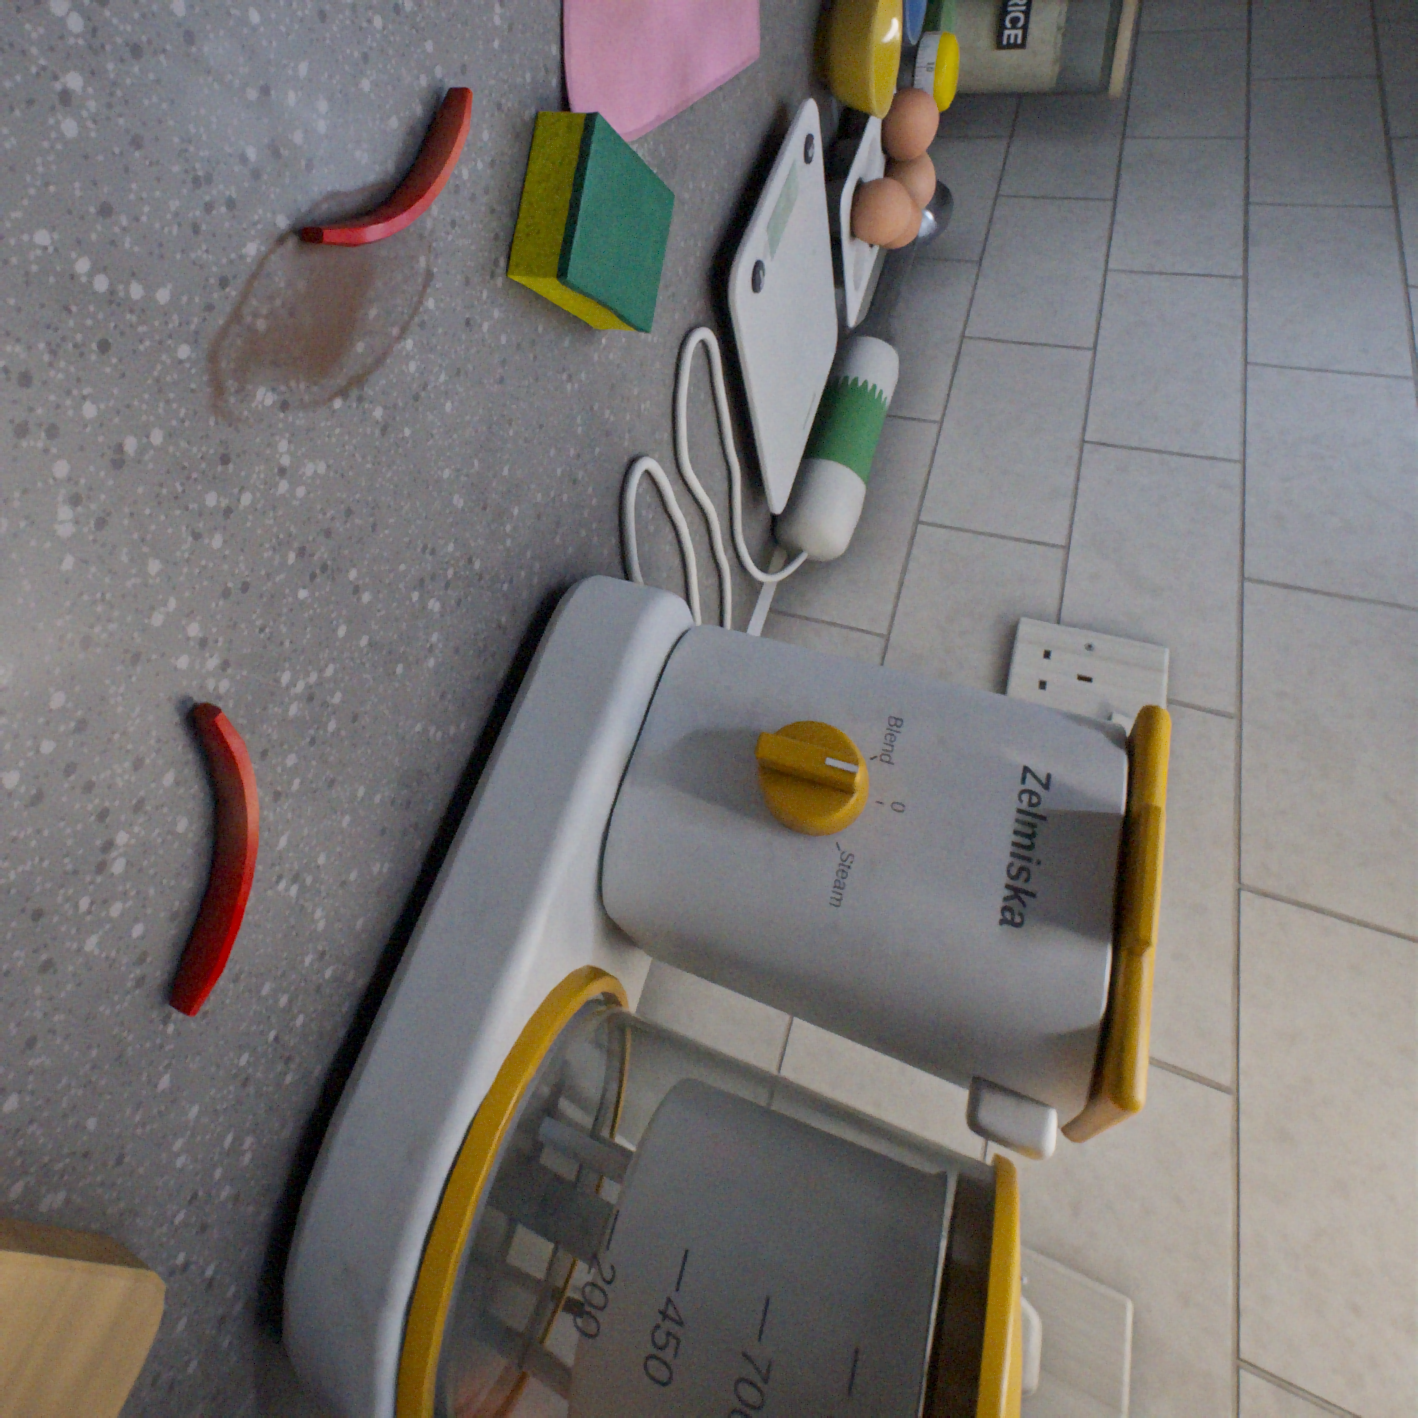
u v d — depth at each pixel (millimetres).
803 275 608
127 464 203
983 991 282
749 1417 232
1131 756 312
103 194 189
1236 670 587
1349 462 656
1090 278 829
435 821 338
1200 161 888
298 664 261
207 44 205
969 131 1010
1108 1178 454
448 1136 279
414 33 266
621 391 427
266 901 263
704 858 324
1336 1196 431
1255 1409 398
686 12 427
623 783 348
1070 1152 463
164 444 211
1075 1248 441
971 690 343
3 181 171
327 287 249
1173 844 535
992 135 995
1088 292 819
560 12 333
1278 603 607
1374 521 625
